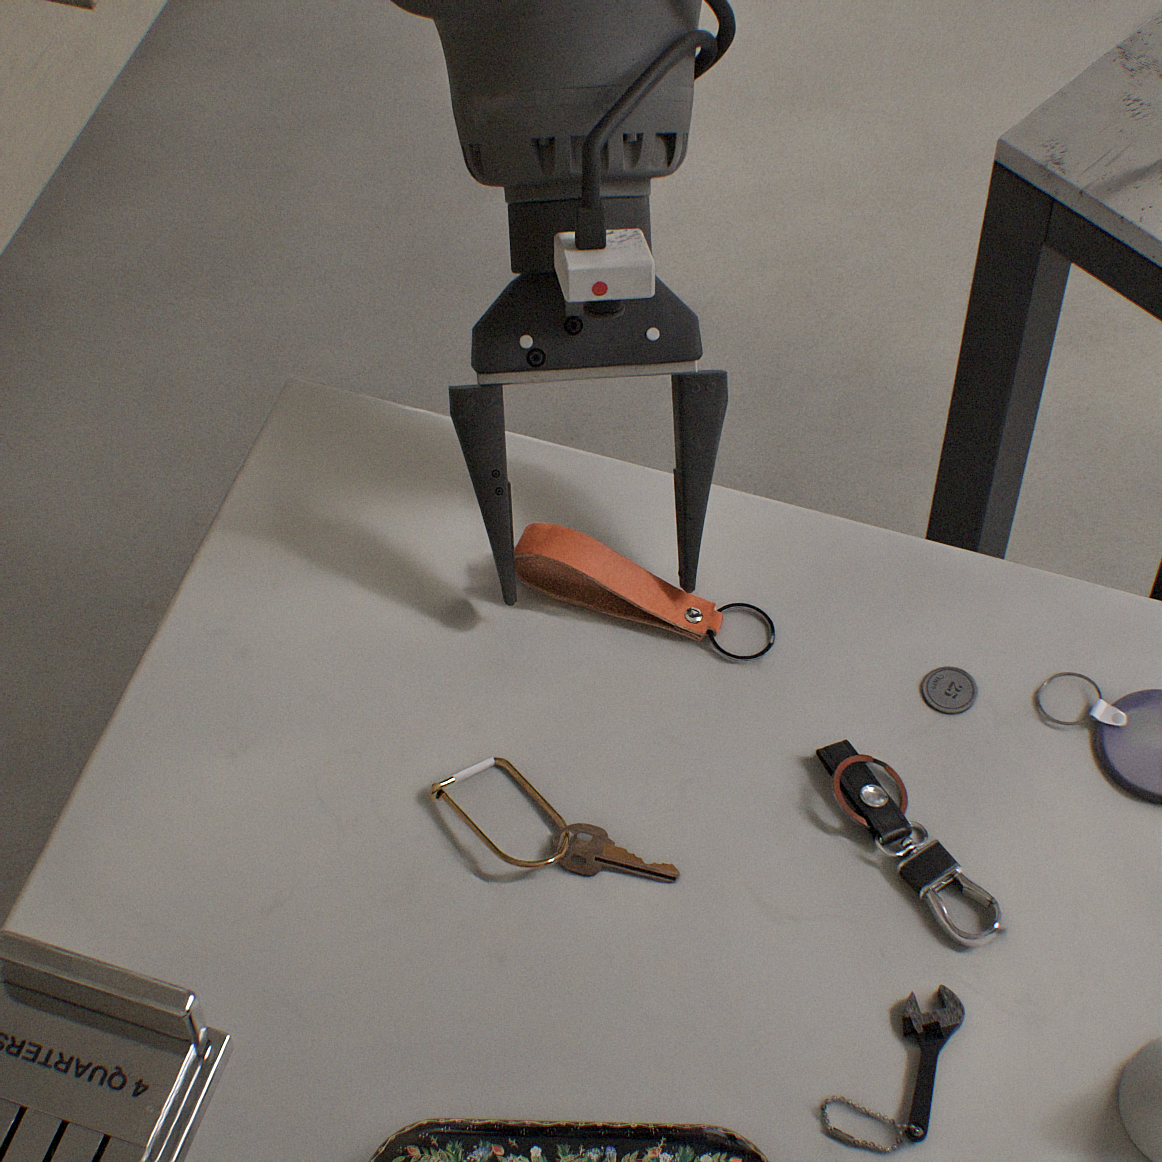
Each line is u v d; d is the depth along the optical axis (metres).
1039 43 2.655
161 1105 0.824
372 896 0.994
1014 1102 0.939
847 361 2.378
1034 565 2.232
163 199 2.512
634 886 0.996
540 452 1.131
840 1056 0.951
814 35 2.660
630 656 1.063
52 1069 0.832
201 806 1.019
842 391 2.356
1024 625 1.073
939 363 2.377
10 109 2.400
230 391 2.357
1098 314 2.416
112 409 2.344
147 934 0.983
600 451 2.312
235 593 1.084
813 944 0.980
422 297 2.429
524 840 1.009
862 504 2.274
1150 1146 0.921
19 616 2.200
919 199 2.510
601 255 0.959
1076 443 2.318
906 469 2.299
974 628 1.072
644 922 0.987
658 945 0.980
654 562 1.093
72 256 2.465
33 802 2.084
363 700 1.050
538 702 1.049
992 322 1.346
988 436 1.413
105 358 2.383
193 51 2.648
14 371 2.374
